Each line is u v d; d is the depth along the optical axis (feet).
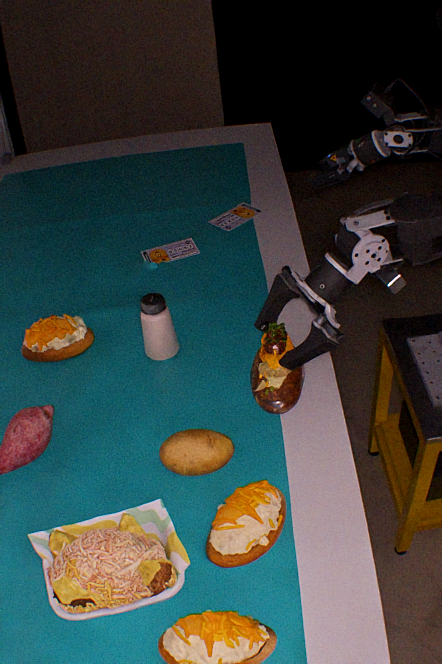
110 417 2.975
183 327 3.455
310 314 3.448
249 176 4.856
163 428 2.892
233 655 1.834
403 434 4.927
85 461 2.756
